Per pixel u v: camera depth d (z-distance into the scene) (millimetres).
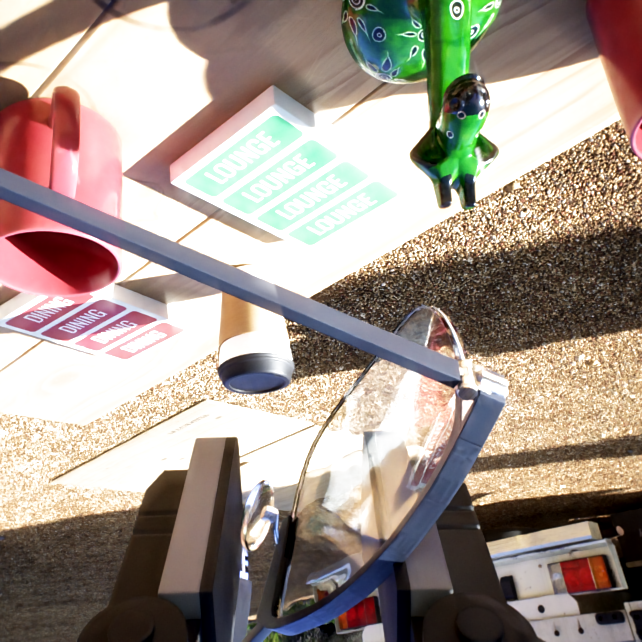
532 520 5770
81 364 840
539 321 2692
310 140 517
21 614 7417
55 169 427
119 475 3815
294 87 495
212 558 100
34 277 509
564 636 4129
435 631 87
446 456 87
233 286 76
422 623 94
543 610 4250
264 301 77
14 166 463
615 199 2047
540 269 2346
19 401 916
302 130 508
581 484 4868
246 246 657
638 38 410
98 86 481
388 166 571
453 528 110
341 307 2463
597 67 509
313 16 448
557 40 484
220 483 114
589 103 538
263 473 4038
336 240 661
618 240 2238
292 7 441
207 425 3294
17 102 486
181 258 75
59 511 4351
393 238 667
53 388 891
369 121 530
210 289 718
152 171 557
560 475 4639
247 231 636
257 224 600
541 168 1901
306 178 553
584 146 1835
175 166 546
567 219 2112
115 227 74
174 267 75
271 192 565
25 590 6358
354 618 5177
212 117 513
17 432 3183
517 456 4208
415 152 362
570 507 5449
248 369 626
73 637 9444
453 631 87
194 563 99
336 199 580
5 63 461
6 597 6542
